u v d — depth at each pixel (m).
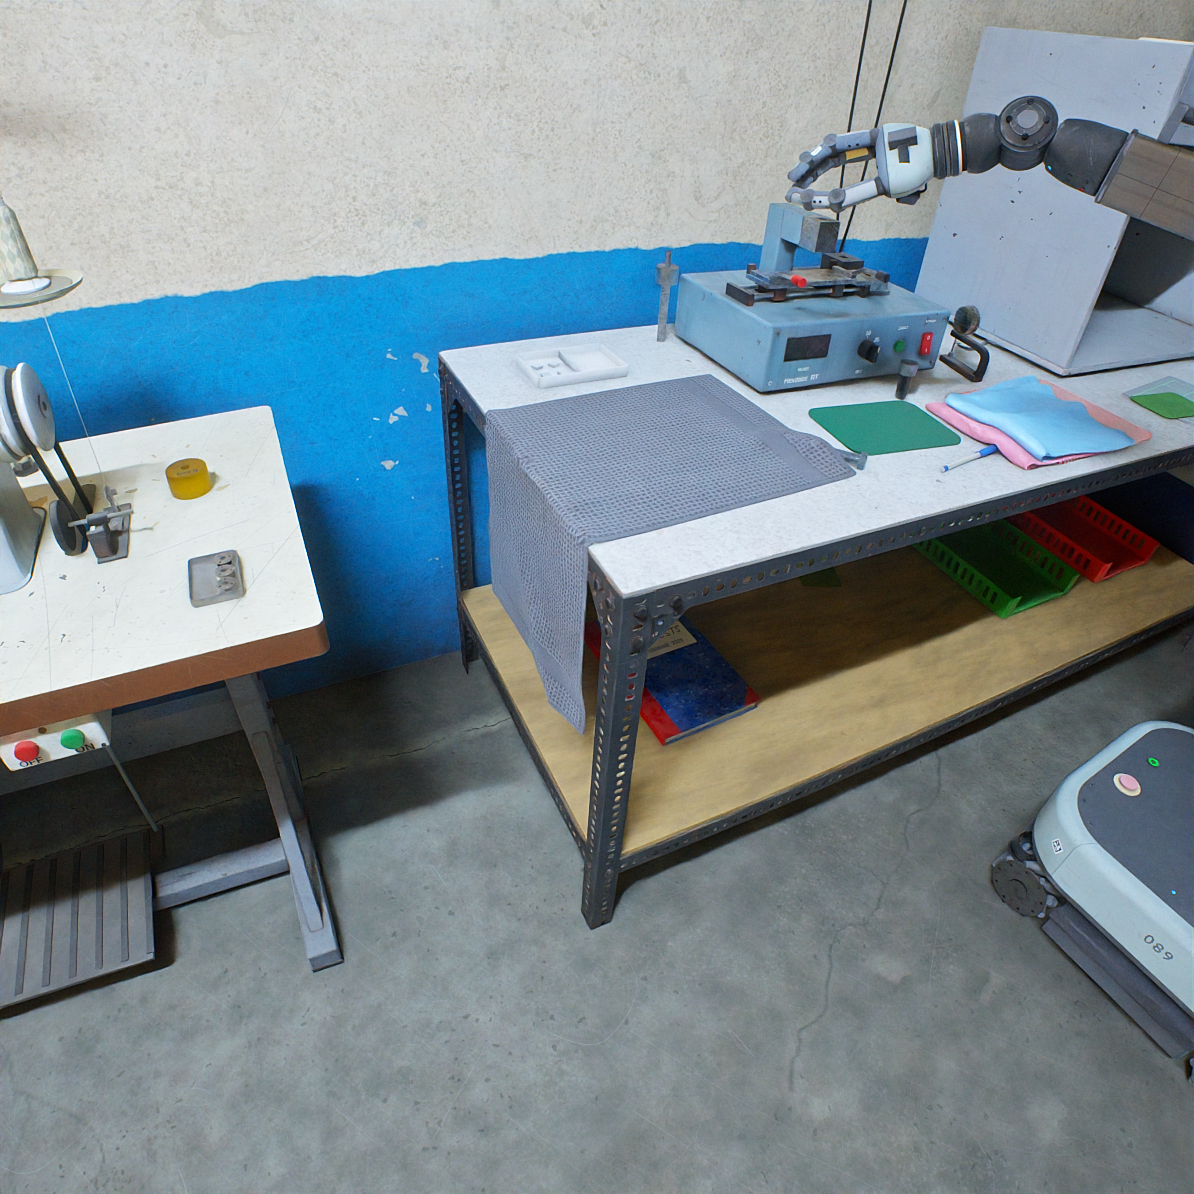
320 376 1.261
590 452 1.019
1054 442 1.097
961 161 0.757
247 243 1.084
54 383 1.076
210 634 0.713
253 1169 0.955
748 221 1.426
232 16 0.904
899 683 1.469
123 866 1.201
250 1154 0.969
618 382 1.211
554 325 1.394
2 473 0.760
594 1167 0.987
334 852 1.361
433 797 1.472
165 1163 0.949
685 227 1.380
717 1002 1.181
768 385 1.178
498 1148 1.000
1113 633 1.620
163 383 1.151
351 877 1.324
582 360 1.267
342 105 1.025
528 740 1.347
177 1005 1.120
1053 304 1.330
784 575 0.894
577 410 1.118
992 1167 0.992
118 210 0.981
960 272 1.499
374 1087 1.053
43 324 1.022
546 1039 1.125
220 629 0.719
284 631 0.722
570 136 1.190
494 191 1.196
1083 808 1.190
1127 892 1.081
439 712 1.646
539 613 1.074
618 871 1.179
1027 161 0.744
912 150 0.766
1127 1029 1.146
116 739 1.154
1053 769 1.585
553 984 1.195
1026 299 1.378
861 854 1.410
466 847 1.389
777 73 1.262
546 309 1.367
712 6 1.147
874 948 1.260
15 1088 1.001
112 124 0.918
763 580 0.882
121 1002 1.114
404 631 1.687
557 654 1.055
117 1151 0.954
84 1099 1.000
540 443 1.032
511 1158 0.991
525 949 1.240
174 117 0.945
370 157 1.085
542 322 1.380
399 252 1.192
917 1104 1.060
